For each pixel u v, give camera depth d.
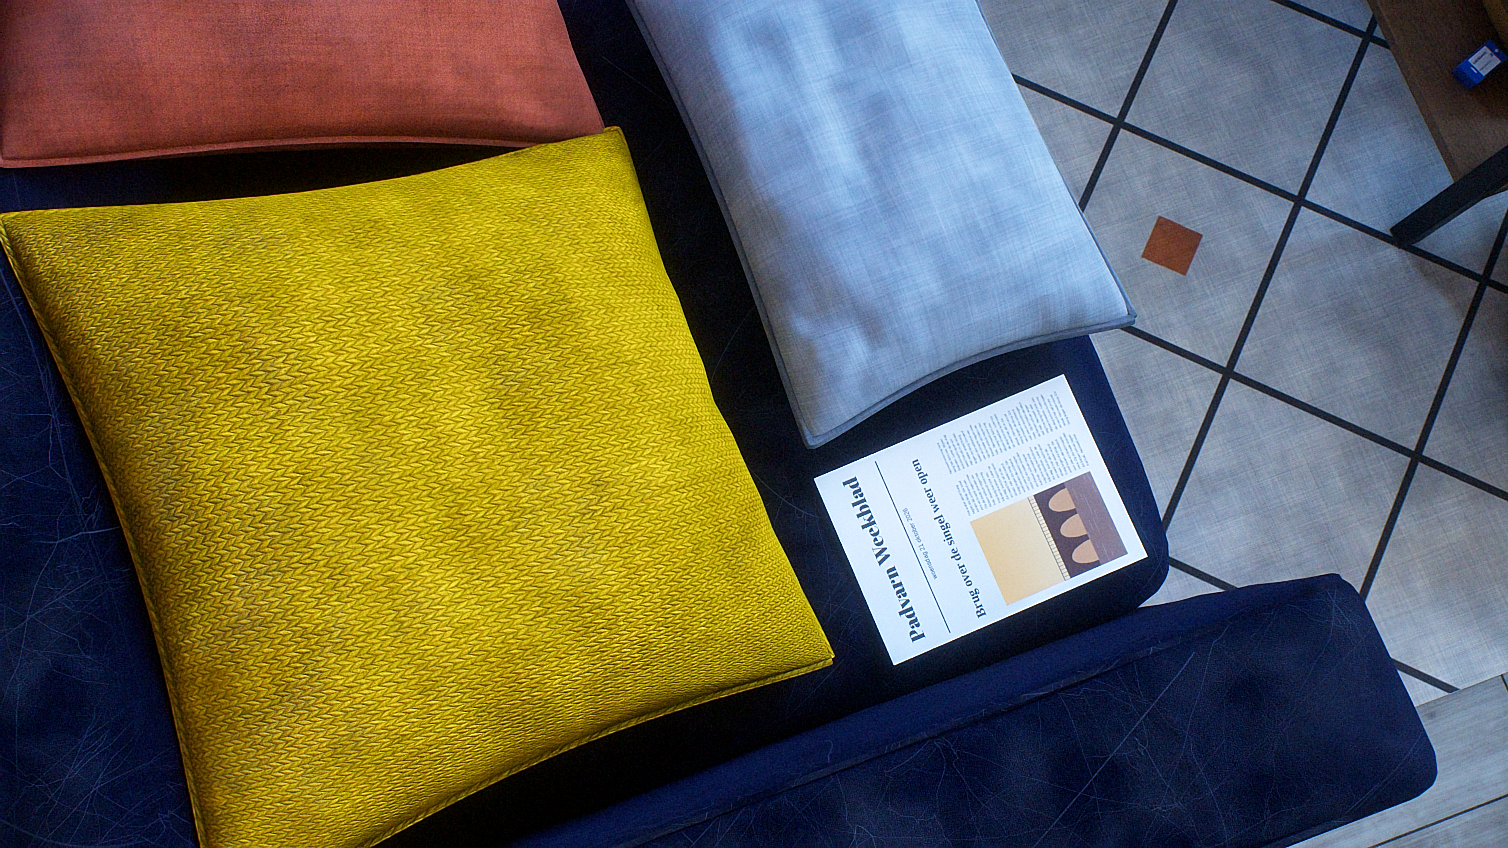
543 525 0.825
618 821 0.791
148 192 0.975
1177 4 1.538
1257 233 1.487
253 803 0.741
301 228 0.828
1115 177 1.500
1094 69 1.524
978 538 0.991
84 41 0.824
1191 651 0.740
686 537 0.870
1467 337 1.464
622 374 0.884
